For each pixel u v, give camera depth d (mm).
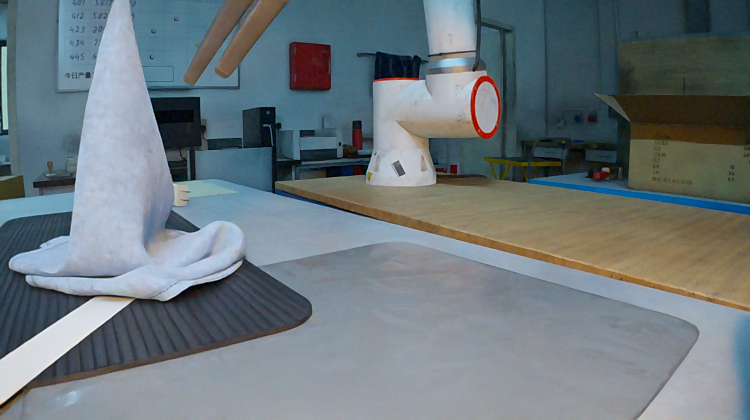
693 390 147
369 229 465
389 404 160
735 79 1701
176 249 318
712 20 3339
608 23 4259
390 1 3537
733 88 1717
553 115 5033
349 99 3437
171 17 2532
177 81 2629
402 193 767
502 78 4768
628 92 2193
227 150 1831
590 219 524
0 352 170
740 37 1640
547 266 325
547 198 697
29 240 396
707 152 1271
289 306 250
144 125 299
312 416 152
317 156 2797
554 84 4957
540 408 151
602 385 161
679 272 308
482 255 361
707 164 1276
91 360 175
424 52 3831
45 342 185
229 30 265
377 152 894
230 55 201
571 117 4837
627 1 4026
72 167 2026
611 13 4206
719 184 1247
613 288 270
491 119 795
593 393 156
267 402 160
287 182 957
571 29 4645
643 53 2081
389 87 852
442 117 783
